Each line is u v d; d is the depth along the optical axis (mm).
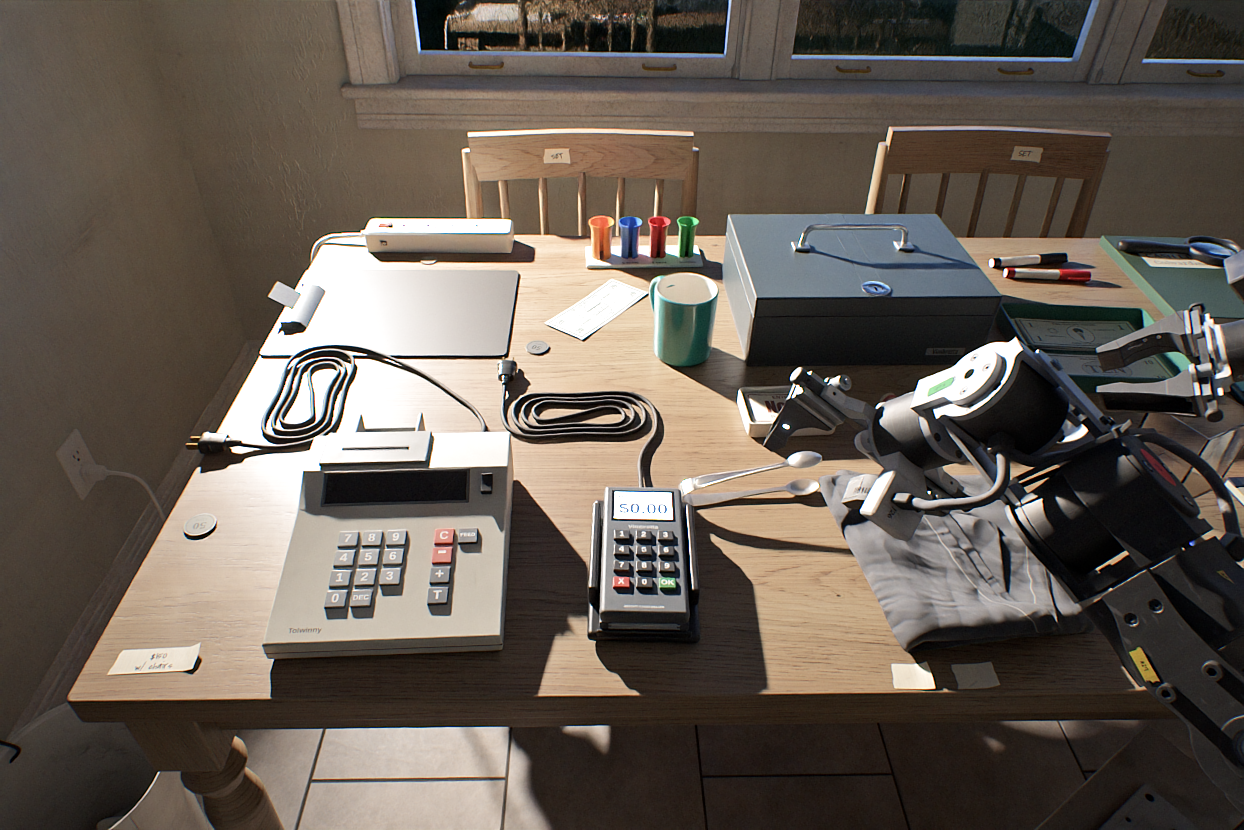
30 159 1351
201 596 752
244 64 1751
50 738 1196
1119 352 837
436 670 695
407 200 1952
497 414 968
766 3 1745
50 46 1400
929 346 1043
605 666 701
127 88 1631
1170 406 767
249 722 761
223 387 2039
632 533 771
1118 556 809
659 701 683
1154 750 946
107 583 1555
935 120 1840
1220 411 713
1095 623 449
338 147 1868
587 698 678
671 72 1838
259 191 1929
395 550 747
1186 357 1037
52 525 1405
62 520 1431
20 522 1327
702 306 992
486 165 1358
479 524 773
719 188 1950
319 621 700
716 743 1449
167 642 712
